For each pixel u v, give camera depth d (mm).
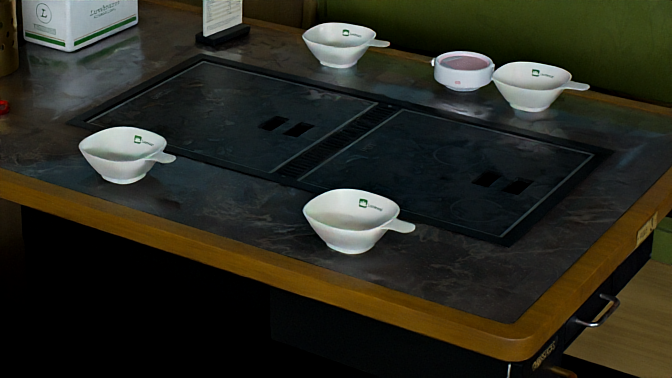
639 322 2991
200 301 2498
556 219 2188
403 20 3711
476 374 1953
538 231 2156
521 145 2427
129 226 2216
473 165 2363
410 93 2628
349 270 2063
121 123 2537
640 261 2438
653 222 2211
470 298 1989
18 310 3171
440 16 3649
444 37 3661
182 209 2239
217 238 2154
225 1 2884
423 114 2547
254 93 2646
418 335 1988
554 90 2505
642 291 2968
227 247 2129
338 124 2517
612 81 3444
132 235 2217
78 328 2684
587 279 2033
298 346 2111
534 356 1938
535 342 1914
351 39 2797
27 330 3207
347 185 2306
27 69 2765
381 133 2480
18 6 2996
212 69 2753
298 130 2685
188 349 2544
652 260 2895
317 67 2748
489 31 3584
